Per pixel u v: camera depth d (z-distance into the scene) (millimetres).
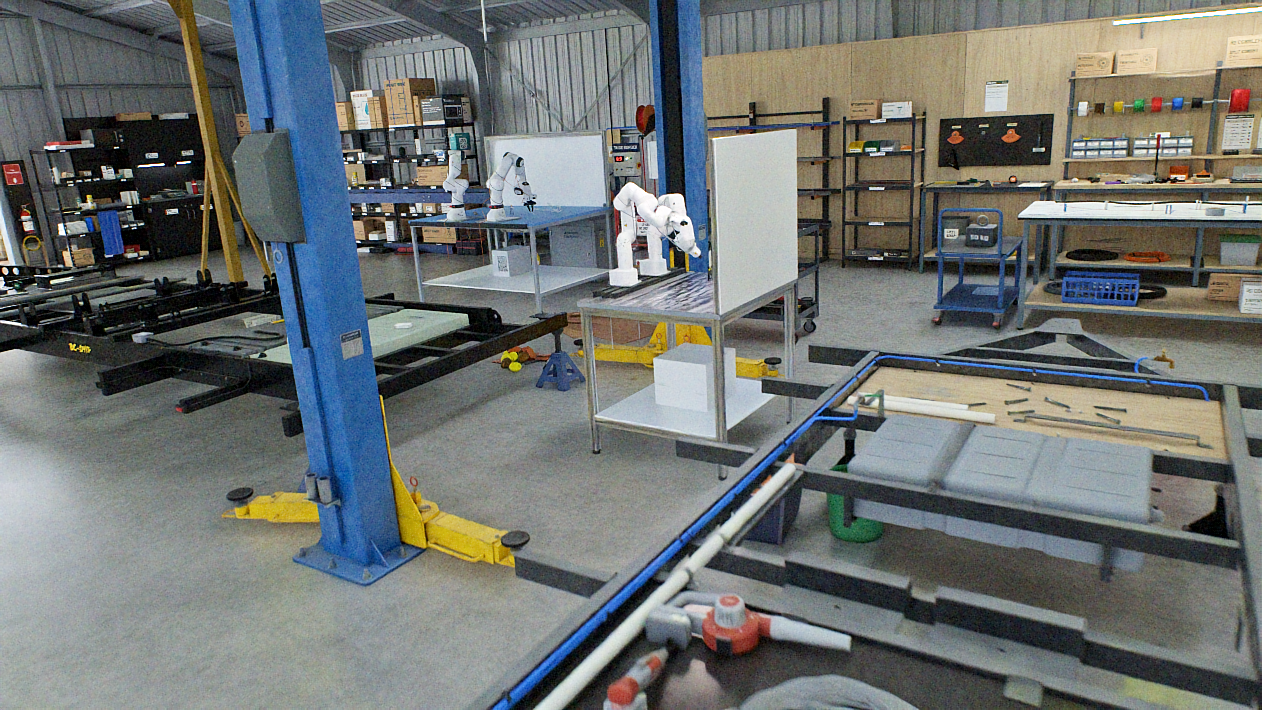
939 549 3488
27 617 3408
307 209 3200
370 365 3518
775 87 9823
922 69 8931
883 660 2085
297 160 3157
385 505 3661
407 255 12420
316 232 3233
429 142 13261
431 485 4419
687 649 2175
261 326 5739
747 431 4883
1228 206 6132
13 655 3157
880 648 2131
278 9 3011
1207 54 7632
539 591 3364
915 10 9088
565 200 9135
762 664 2098
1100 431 3377
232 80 14863
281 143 3132
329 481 3492
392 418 5478
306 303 3353
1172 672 2002
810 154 9810
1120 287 6749
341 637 3140
